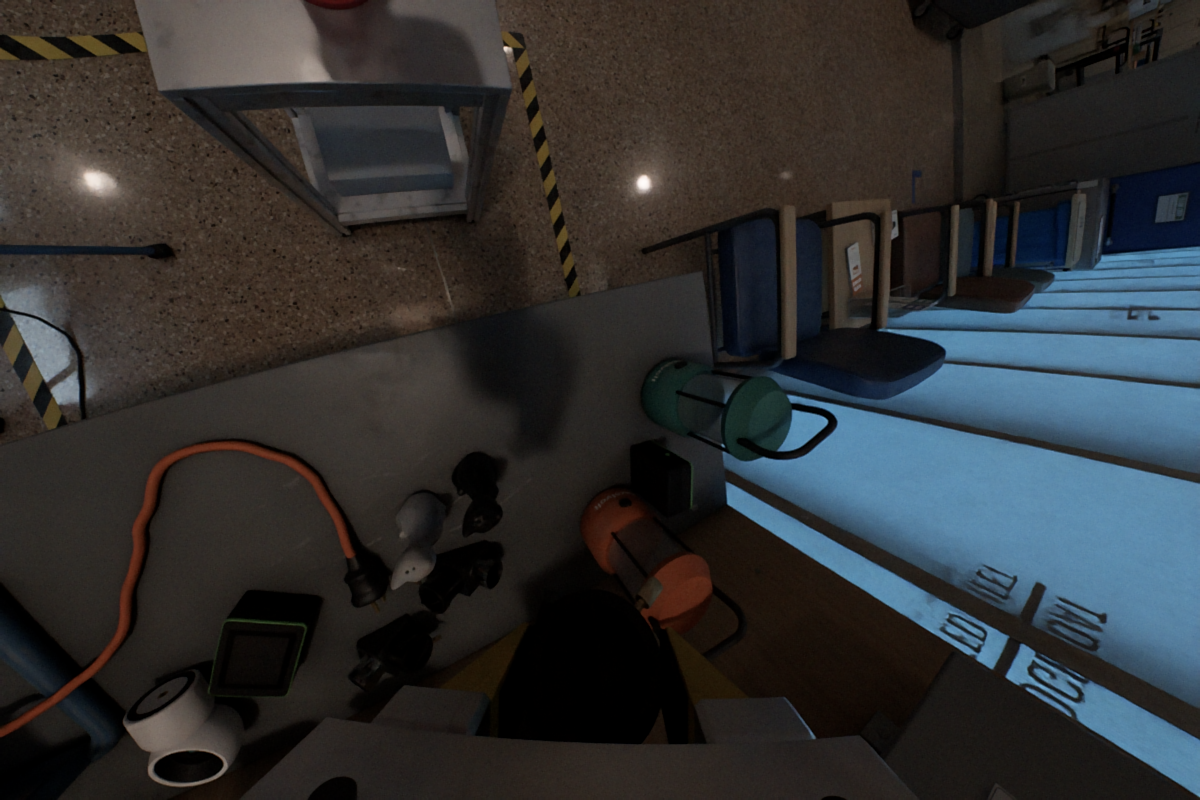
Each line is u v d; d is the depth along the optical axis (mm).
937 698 188
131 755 250
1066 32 4317
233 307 798
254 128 418
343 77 351
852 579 480
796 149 1630
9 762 209
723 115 1388
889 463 713
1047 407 745
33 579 206
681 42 1236
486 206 1039
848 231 1237
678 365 411
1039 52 3573
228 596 278
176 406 242
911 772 160
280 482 286
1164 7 7008
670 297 448
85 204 620
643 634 88
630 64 1162
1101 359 887
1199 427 524
